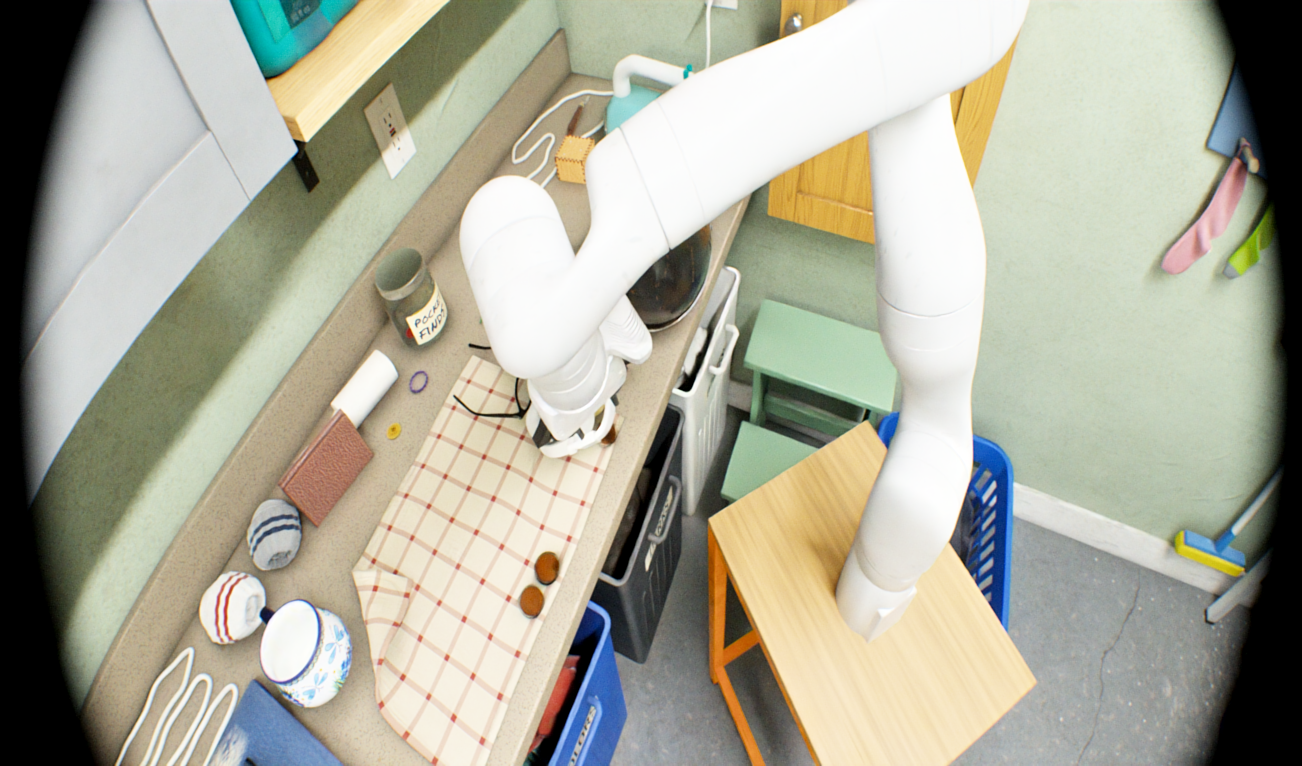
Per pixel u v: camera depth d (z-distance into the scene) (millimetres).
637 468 834
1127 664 1403
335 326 908
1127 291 1093
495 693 677
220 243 711
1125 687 1375
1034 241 1134
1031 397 1383
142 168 371
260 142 452
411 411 908
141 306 387
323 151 832
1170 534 1423
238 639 712
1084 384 1283
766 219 1421
